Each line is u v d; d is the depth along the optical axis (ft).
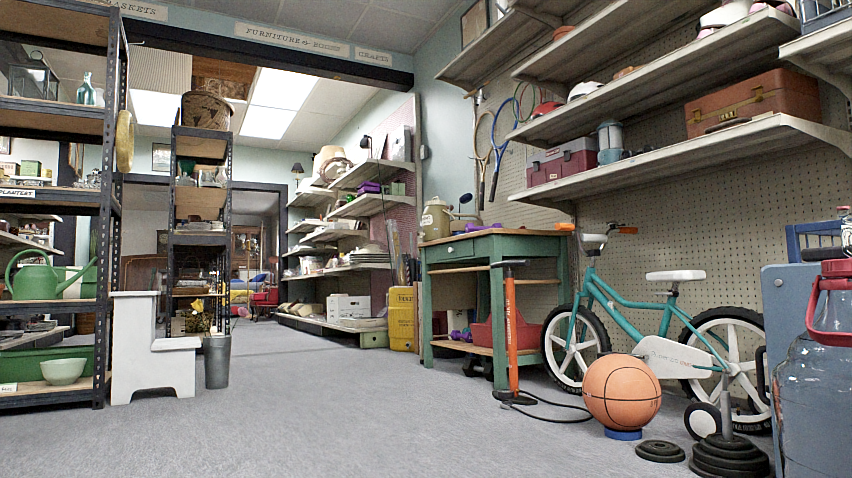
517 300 9.587
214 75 22.561
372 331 12.699
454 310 10.554
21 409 6.653
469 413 5.999
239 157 23.145
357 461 4.415
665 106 6.642
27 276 6.577
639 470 4.019
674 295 5.558
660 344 5.562
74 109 6.807
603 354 5.801
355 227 17.864
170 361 7.190
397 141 14.291
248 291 29.272
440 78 10.809
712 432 4.524
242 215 37.200
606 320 7.557
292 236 23.942
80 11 6.956
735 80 5.784
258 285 31.920
